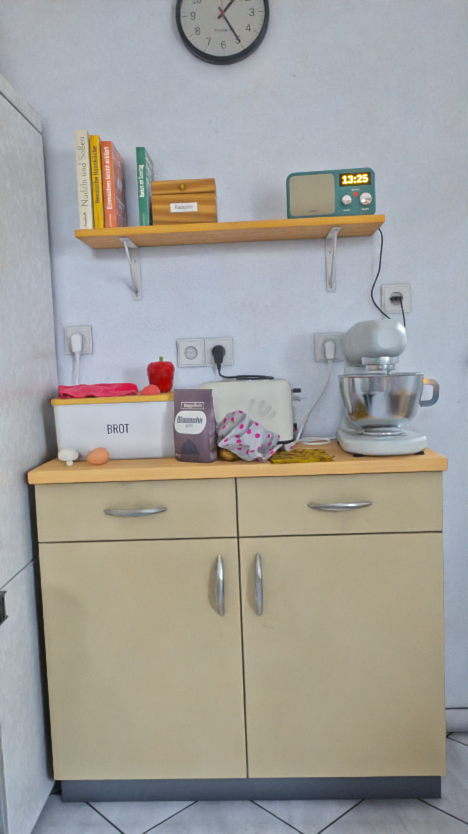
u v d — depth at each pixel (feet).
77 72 6.416
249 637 5.559
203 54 6.246
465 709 6.799
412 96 6.305
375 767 5.615
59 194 6.528
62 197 6.530
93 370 6.671
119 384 6.279
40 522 5.547
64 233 6.560
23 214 5.774
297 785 5.870
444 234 6.407
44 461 6.095
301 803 5.848
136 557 5.539
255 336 6.572
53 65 6.420
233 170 6.437
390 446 5.357
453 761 6.352
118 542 5.535
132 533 5.522
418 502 5.397
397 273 6.459
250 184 6.442
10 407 5.313
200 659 5.595
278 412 5.950
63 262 6.586
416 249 6.431
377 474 5.390
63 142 6.482
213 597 5.541
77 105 6.444
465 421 6.559
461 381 6.526
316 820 5.628
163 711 5.650
